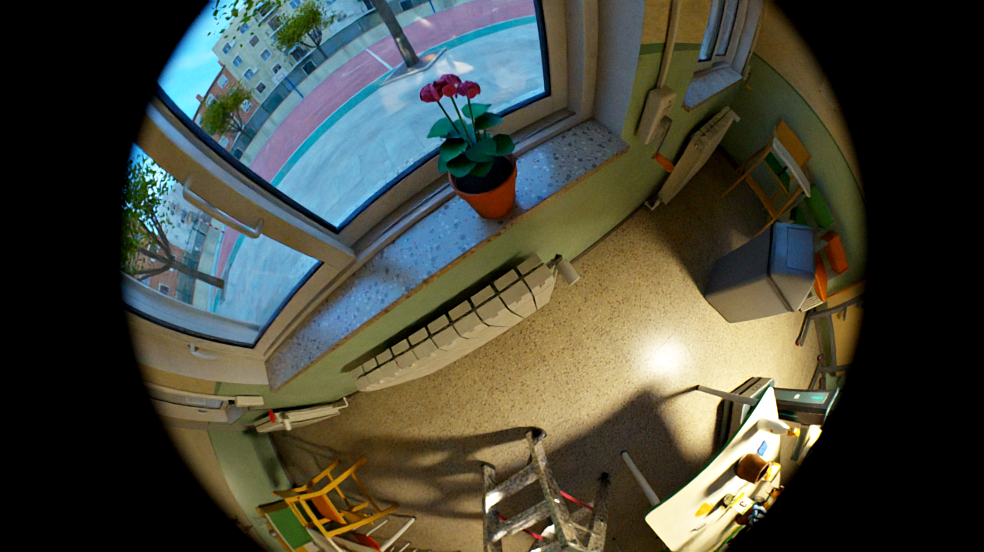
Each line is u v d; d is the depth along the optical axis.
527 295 0.596
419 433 1.092
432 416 1.129
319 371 0.546
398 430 1.119
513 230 0.506
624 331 1.082
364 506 0.759
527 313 0.942
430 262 0.401
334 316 0.412
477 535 0.642
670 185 0.992
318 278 0.389
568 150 0.424
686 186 1.268
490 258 0.562
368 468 0.997
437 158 0.399
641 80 0.276
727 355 0.777
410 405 1.181
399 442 1.079
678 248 1.147
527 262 0.604
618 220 1.159
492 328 0.711
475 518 0.736
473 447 1.005
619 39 0.221
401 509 0.799
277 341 0.422
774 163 0.551
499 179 0.328
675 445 0.672
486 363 1.201
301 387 0.580
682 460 0.588
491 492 0.655
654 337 1.014
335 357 0.526
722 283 0.824
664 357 0.950
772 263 0.413
